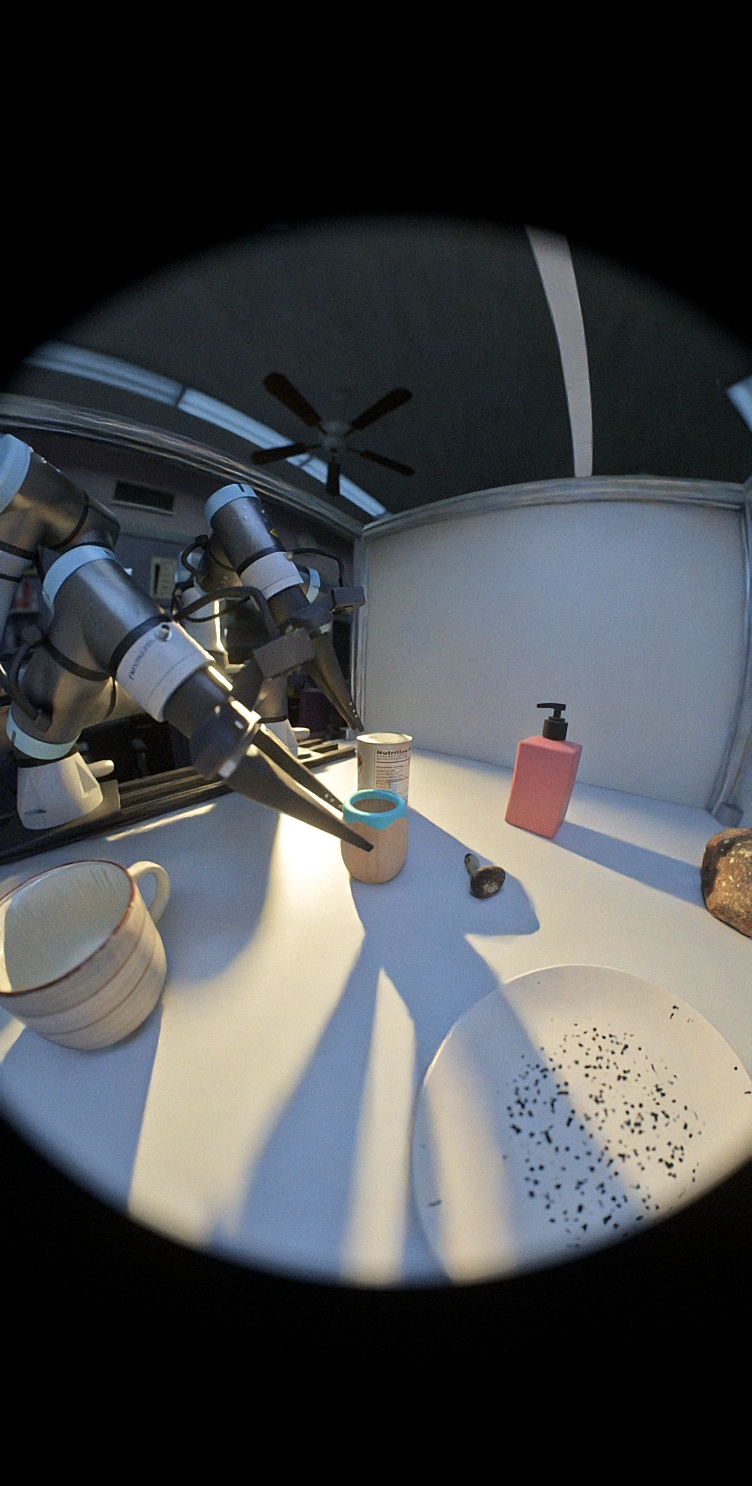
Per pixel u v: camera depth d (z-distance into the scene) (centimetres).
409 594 68.6
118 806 27.4
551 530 44.9
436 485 214.9
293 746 55.0
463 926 19.8
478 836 33.6
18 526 6.7
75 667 11.1
